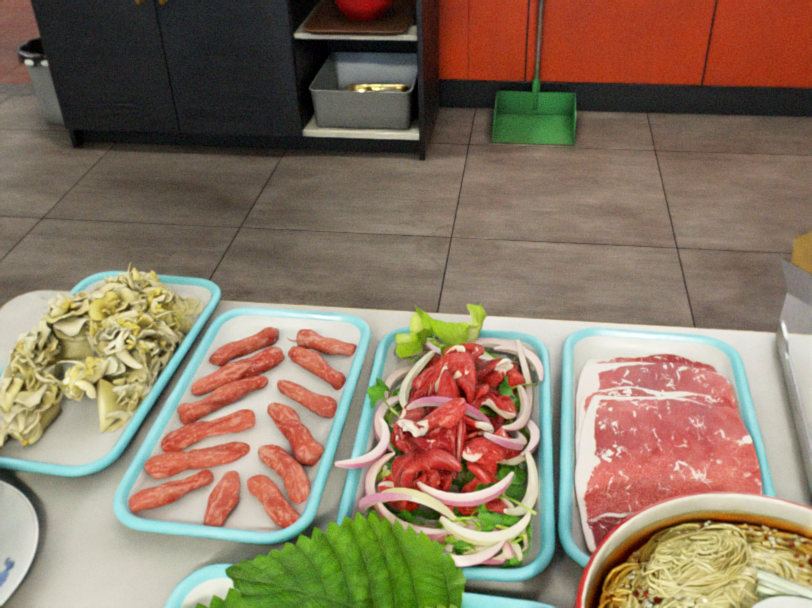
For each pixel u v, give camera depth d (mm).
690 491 572
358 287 2151
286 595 485
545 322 759
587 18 2841
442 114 3034
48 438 649
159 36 2597
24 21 4100
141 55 2641
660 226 2354
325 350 716
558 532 568
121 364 668
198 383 679
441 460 564
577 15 2840
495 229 2366
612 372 684
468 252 2272
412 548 504
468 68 2996
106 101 2749
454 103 3072
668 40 2846
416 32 2535
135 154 2834
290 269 2228
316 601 484
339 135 2725
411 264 2231
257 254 2294
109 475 622
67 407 677
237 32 2556
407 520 553
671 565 435
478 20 2895
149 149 2863
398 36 2523
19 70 3536
